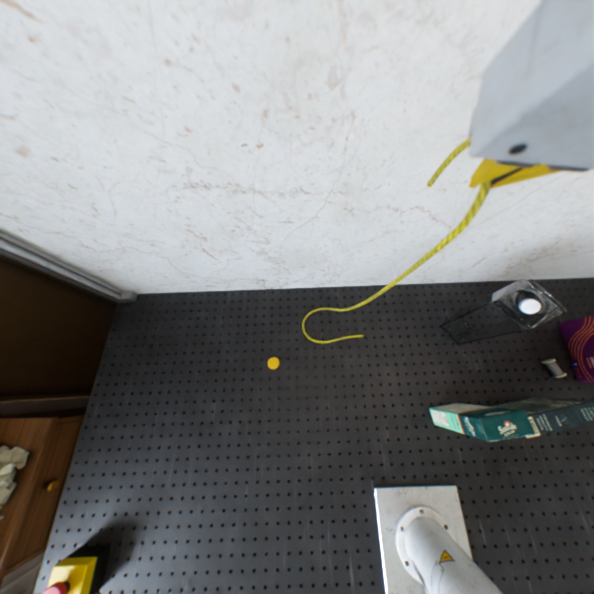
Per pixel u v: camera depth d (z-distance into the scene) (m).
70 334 1.052
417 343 0.609
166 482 0.505
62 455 0.745
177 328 0.633
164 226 0.397
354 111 0.238
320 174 0.308
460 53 0.198
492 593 0.293
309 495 0.493
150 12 0.171
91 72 0.202
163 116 0.236
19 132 0.246
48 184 0.309
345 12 0.174
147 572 0.452
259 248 0.471
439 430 0.535
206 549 0.464
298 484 0.501
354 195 0.345
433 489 0.486
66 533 0.476
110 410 0.560
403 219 0.401
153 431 0.542
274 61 0.199
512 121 0.089
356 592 0.438
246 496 0.499
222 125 0.246
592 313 0.632
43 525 0.689
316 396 0.576
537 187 0.343
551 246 0.502
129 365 0.600
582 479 0.497
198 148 0.269
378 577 0.445
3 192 0.319
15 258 0.426
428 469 0.507
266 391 0.571
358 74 0.209
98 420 0.552
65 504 0.494
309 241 0.453
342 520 0.477
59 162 0.280
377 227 0.419
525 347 0.601
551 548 0.457
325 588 0.441
